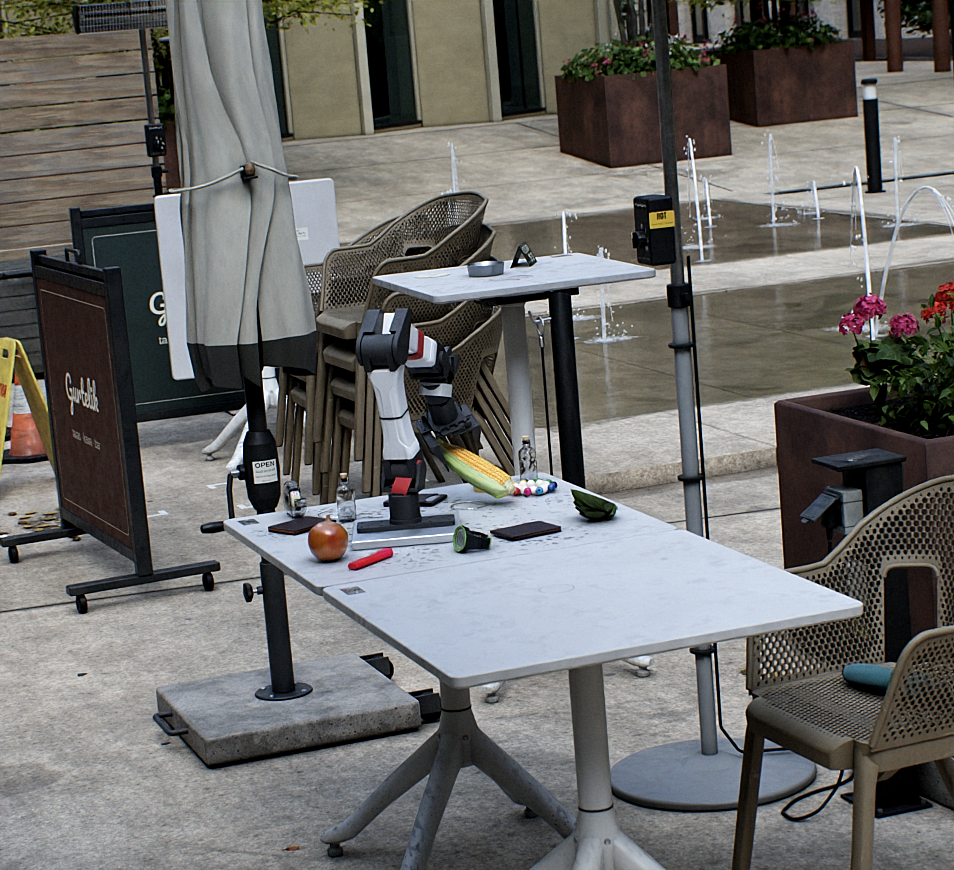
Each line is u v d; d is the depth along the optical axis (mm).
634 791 5592
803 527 6576
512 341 6557
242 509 9282
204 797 5888
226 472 10063
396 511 5033
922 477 5933
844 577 5330
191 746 6240
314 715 6195
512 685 6618
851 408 6658
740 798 4812
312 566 4853
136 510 7853
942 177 20715
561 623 4256
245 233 6076
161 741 6377
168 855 5500
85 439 8276
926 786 5443
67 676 7097
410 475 5029
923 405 6169
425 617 4377
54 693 6926
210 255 6101
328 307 8586
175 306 10088
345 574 4761
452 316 8209
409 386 8220
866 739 4430
